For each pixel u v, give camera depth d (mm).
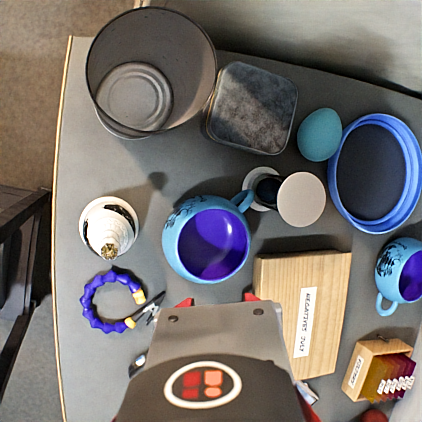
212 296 534
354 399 584
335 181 517
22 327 1048
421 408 614
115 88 455
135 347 518
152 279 509
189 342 202
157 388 113
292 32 458
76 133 455
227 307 236
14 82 1196
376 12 339
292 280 511
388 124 556
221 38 522
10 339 955
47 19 1185
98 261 487
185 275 458
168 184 495
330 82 529
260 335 201
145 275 506
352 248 583
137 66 456
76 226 473
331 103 535
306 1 350
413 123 580
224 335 205
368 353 581
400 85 627
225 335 205
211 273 505
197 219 506
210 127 445
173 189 497
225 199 474
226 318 223
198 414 96
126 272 499
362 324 616
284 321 519
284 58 593
